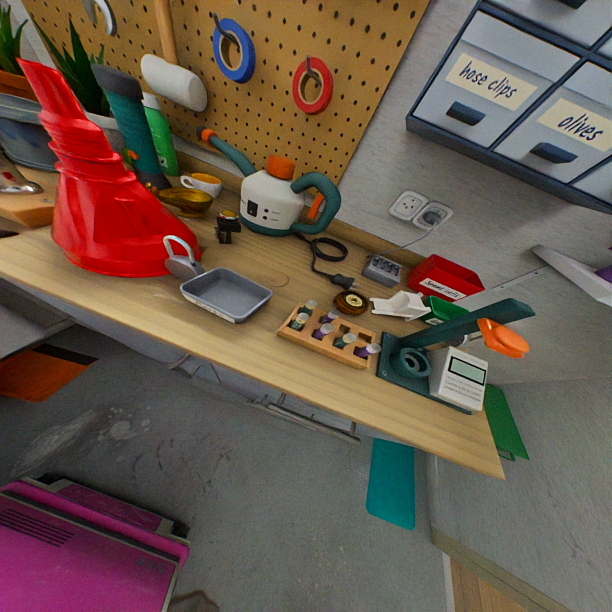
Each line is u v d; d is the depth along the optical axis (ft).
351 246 1.673
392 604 2.000
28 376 2.336
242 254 1.121
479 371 0.849
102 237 0.661
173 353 1.238
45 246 0.765
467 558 2.096
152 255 0.747
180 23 0.991
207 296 0.824
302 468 2.537
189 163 1.619
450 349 0.873
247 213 1.235
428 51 0.856
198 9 0.935
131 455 2.158
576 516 1.723
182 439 2.376
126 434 2.259
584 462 1.861
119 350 2.828
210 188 1.380
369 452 2.908
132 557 1.365
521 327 1.909
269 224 1.261
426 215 1.294
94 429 2.209
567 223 1.168
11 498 1.444
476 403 0.791
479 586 2.285
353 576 2.048
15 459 1.907
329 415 1.154
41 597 0.978
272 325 0.837
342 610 1.883
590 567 1.539
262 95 1.110
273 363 0.719
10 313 1.388
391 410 0.734
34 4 1.119
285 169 1.064
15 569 1.044
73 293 0.672
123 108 0.899
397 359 0.833
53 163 1.083
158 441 2.300
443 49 0.841
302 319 0.700
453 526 2.353
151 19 1.014
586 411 2.042
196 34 1.004
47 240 0.787
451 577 2.261
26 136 0.970
